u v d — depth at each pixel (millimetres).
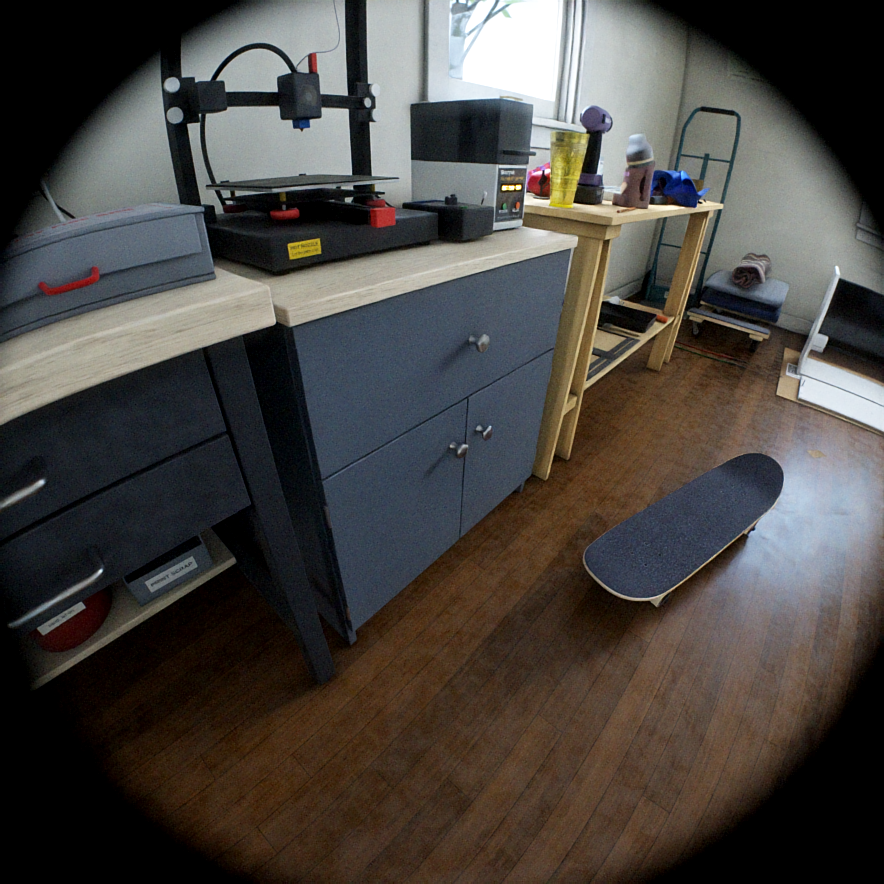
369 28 907
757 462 1214
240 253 575
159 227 331
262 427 471
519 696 798
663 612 949
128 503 375
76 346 272
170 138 538
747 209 2520
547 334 946
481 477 985
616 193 1093
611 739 728
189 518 433
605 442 1506
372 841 594
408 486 766
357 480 651
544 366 1002
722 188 2565
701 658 853
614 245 2522
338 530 665
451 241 759
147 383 350
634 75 1913
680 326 2550
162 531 414
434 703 785
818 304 2465
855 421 1666
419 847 590
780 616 926
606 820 617
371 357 571
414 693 800
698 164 2594
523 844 594
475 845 594
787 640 873
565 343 1105
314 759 693
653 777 669
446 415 767
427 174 883
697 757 690
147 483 384
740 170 2441
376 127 1054
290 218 581
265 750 698
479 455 932
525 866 566
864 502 1252
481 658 862
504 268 720
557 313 942
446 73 1113
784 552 1089
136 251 325
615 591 852
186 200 579
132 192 721
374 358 576
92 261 303
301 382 504
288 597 619
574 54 1532
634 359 2106
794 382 1963
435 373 692
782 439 1552
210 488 440
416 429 714
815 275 2408
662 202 1236
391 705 779
